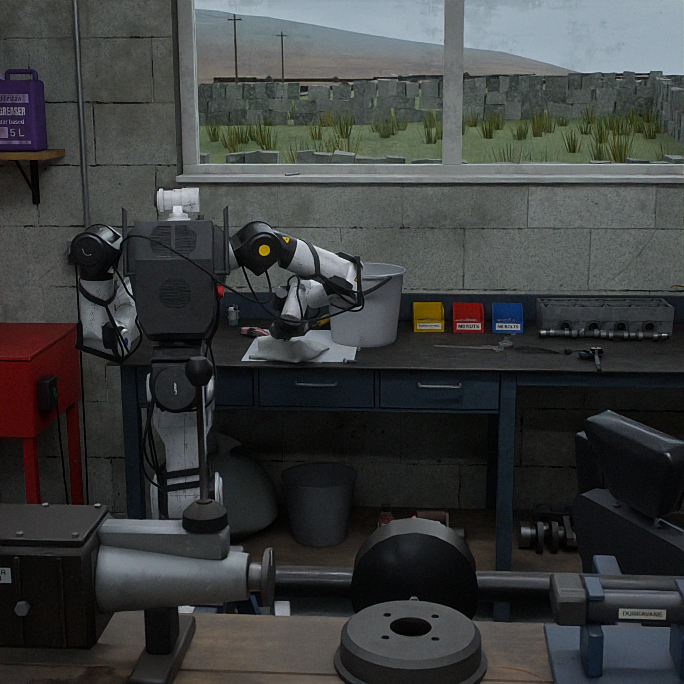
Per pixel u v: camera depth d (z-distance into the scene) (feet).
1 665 5.964
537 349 12.295
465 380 11.627
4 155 12.995
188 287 10.546
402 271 12.420
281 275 13.941
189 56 13.765
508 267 13.710
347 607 12.912
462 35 13.475
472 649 5.730
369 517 13.796
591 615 5.731
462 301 13.682
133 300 10.875
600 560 8.351
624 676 5.743
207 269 9.620
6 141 13.182
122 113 13.646
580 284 13.689
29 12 13.464
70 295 14.196
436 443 14.269
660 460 8.904
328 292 10.446
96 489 14.752
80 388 13.964
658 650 6.003
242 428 14.414
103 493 14.757
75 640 5.699
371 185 13.614
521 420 14.133
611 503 9.845
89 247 9.850
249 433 14.422
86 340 10.383
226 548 5.760
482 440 14.216
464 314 13.637
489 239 13.652
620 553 9.802
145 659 5.814
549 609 12.839
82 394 14.220
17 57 13.591
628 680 5.705
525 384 11.592
